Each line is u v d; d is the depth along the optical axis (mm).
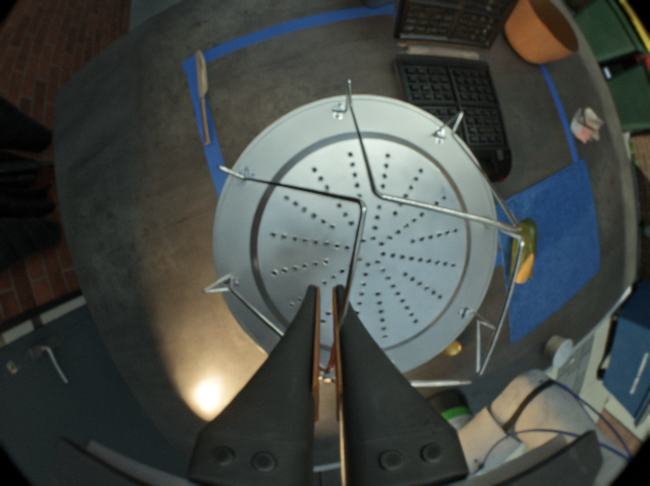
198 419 552
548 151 487
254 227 179
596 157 487
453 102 450
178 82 464
